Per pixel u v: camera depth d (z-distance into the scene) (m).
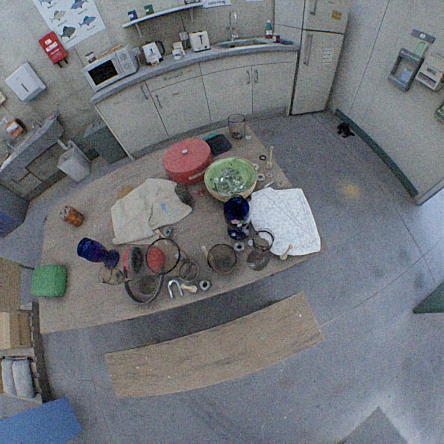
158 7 0.873
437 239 1.055
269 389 0.881
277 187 0.625
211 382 0.609
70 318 0.515
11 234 1.887
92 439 0.708
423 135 0.916
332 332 0.977
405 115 1.003
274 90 1.589
